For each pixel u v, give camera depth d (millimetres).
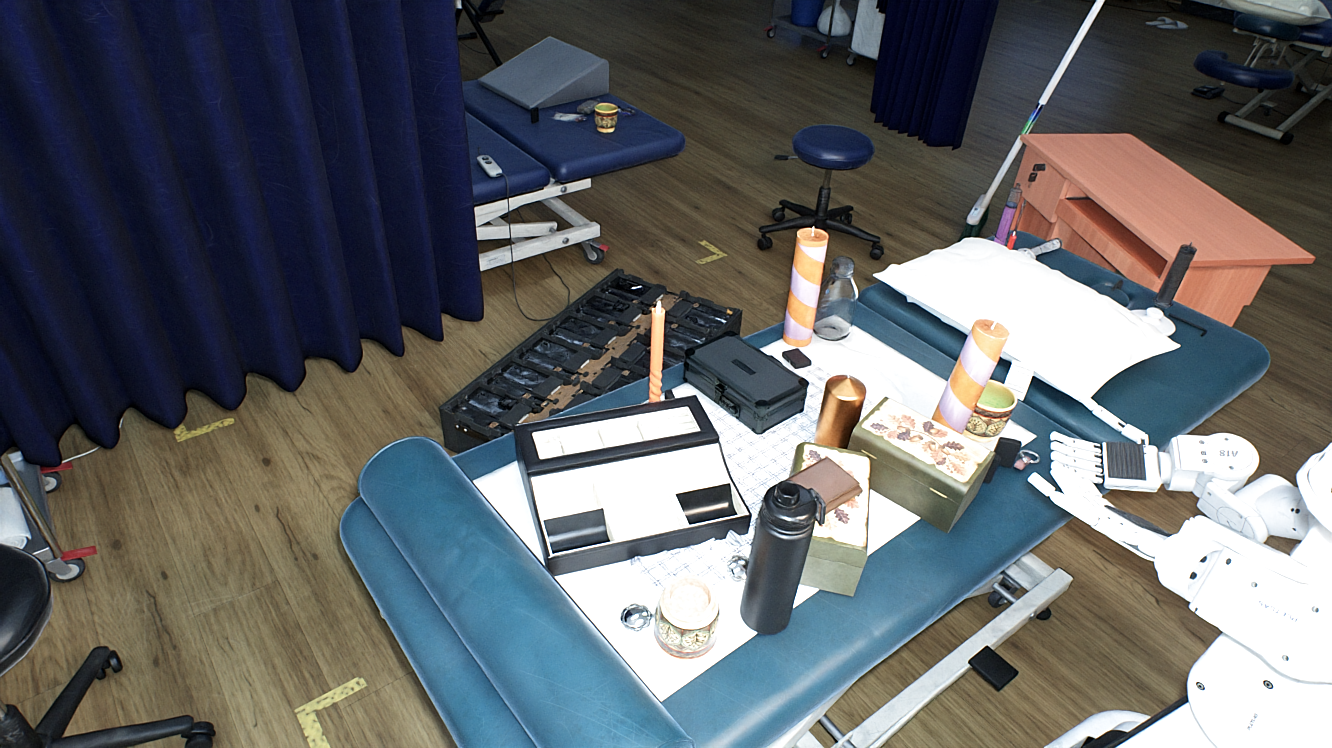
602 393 2507
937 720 1880
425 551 1201
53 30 1479
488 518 1235
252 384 2690
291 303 2003
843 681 1164
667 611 1113
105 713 1793
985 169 4395
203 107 1591
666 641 1129
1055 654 2034
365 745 1766
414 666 1152
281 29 1589
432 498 1248
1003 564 1352
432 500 1245
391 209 2013
